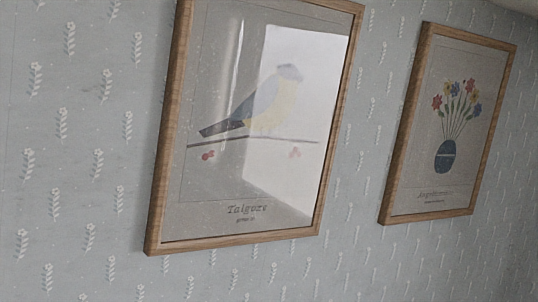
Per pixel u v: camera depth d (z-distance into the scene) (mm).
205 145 952
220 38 912
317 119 1105
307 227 1168
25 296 839
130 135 876
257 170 1042
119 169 880
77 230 864
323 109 1108
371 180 1295
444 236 1576
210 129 950
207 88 923
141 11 833
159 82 883
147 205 931
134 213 919
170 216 947
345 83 1116
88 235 878
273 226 1110
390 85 1245
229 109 963
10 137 763
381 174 1313
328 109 1117
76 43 785
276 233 1112
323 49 1064
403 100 1289
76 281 886
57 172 818
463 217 1615
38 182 805
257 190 1056
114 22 811
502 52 1472
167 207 938
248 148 1014
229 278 1095
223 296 1098
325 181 1159
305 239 1205
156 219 920
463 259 1685
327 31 1057
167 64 883
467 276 1732
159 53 870
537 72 1659
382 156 1297
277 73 1009
